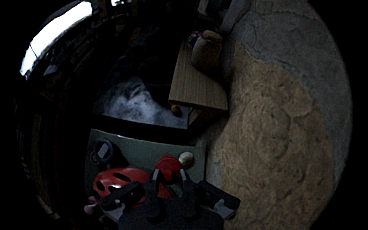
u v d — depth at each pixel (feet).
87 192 0.591
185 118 1.484
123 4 7.984
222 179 0.745
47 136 2.106
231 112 0.834
